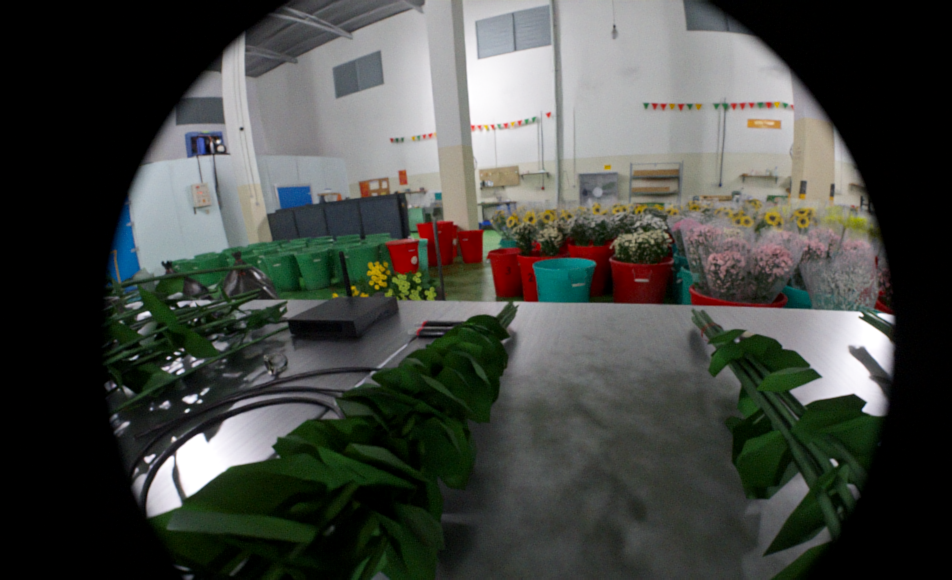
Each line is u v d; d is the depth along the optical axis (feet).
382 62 35.457
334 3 28.433
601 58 28.130
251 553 0.348
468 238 17.407
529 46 30.091
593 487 0.651
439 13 16.299
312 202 38.498
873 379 0.873
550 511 0.607
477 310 1.756
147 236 21.583
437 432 0.547
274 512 0.364
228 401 1.017
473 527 0.585
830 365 0.993
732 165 27.521
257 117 44.275
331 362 1.265
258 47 33.563
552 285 7.559
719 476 0.642
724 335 0.942
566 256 9.122
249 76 41.441
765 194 27.294
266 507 0.383
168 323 1.095
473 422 0.871
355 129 39.876
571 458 0.730
